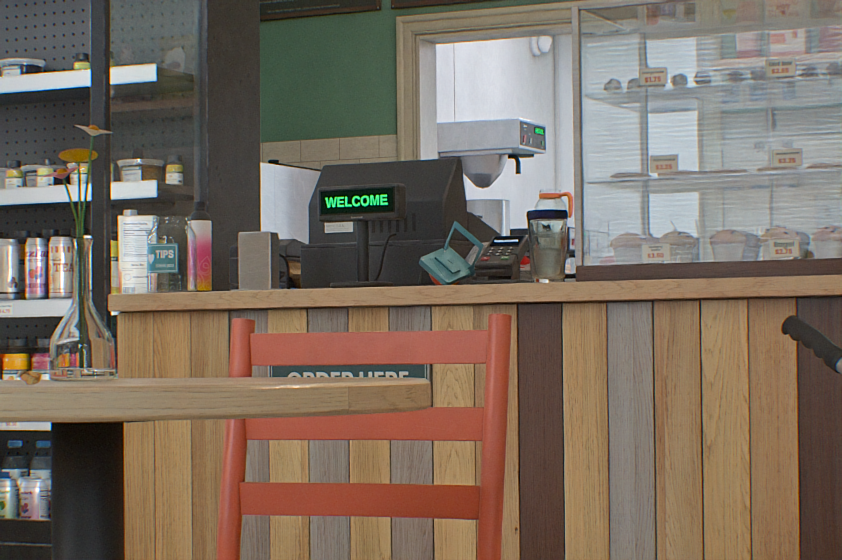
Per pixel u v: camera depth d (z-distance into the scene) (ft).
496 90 32.405
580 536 13.559
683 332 13.298
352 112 23.580
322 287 15.299
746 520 13.091
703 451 13.224
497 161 28.666
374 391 6.370
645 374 13.396
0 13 17.974
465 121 28.513
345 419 9.127
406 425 9.012
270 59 24.054
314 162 23.771
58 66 17.698
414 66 23.241
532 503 13.713
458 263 14.365
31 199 16.567
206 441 14.779
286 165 22.310
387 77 23.404
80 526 6.840
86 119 17.560
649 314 13.395
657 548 13.332
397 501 8.957
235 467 9.197
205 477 14.774
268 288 14.509
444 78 30.655
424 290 13.961
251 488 9.175
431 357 9.031
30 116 17.807
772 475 13.023
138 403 5.876
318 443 14.402
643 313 13.413
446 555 13.969
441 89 30.550
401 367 14.118
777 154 13.236
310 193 22.687
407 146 23.237
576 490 13.580
